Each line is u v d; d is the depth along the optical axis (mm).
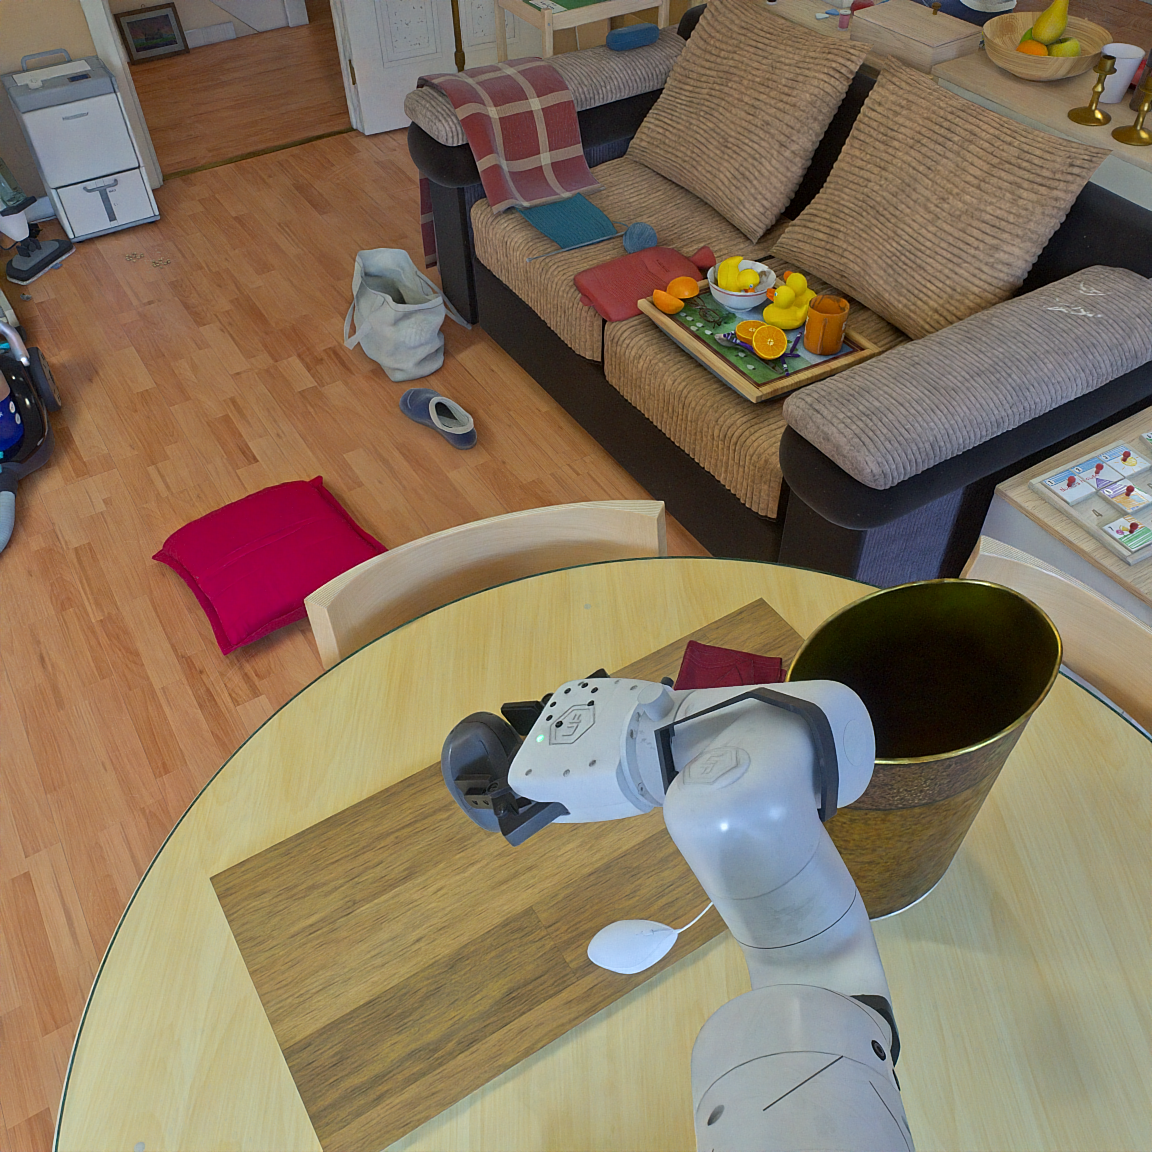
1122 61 2257
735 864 545
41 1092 1681
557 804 716
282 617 2283
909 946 1048
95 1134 941
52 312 3255
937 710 1084
